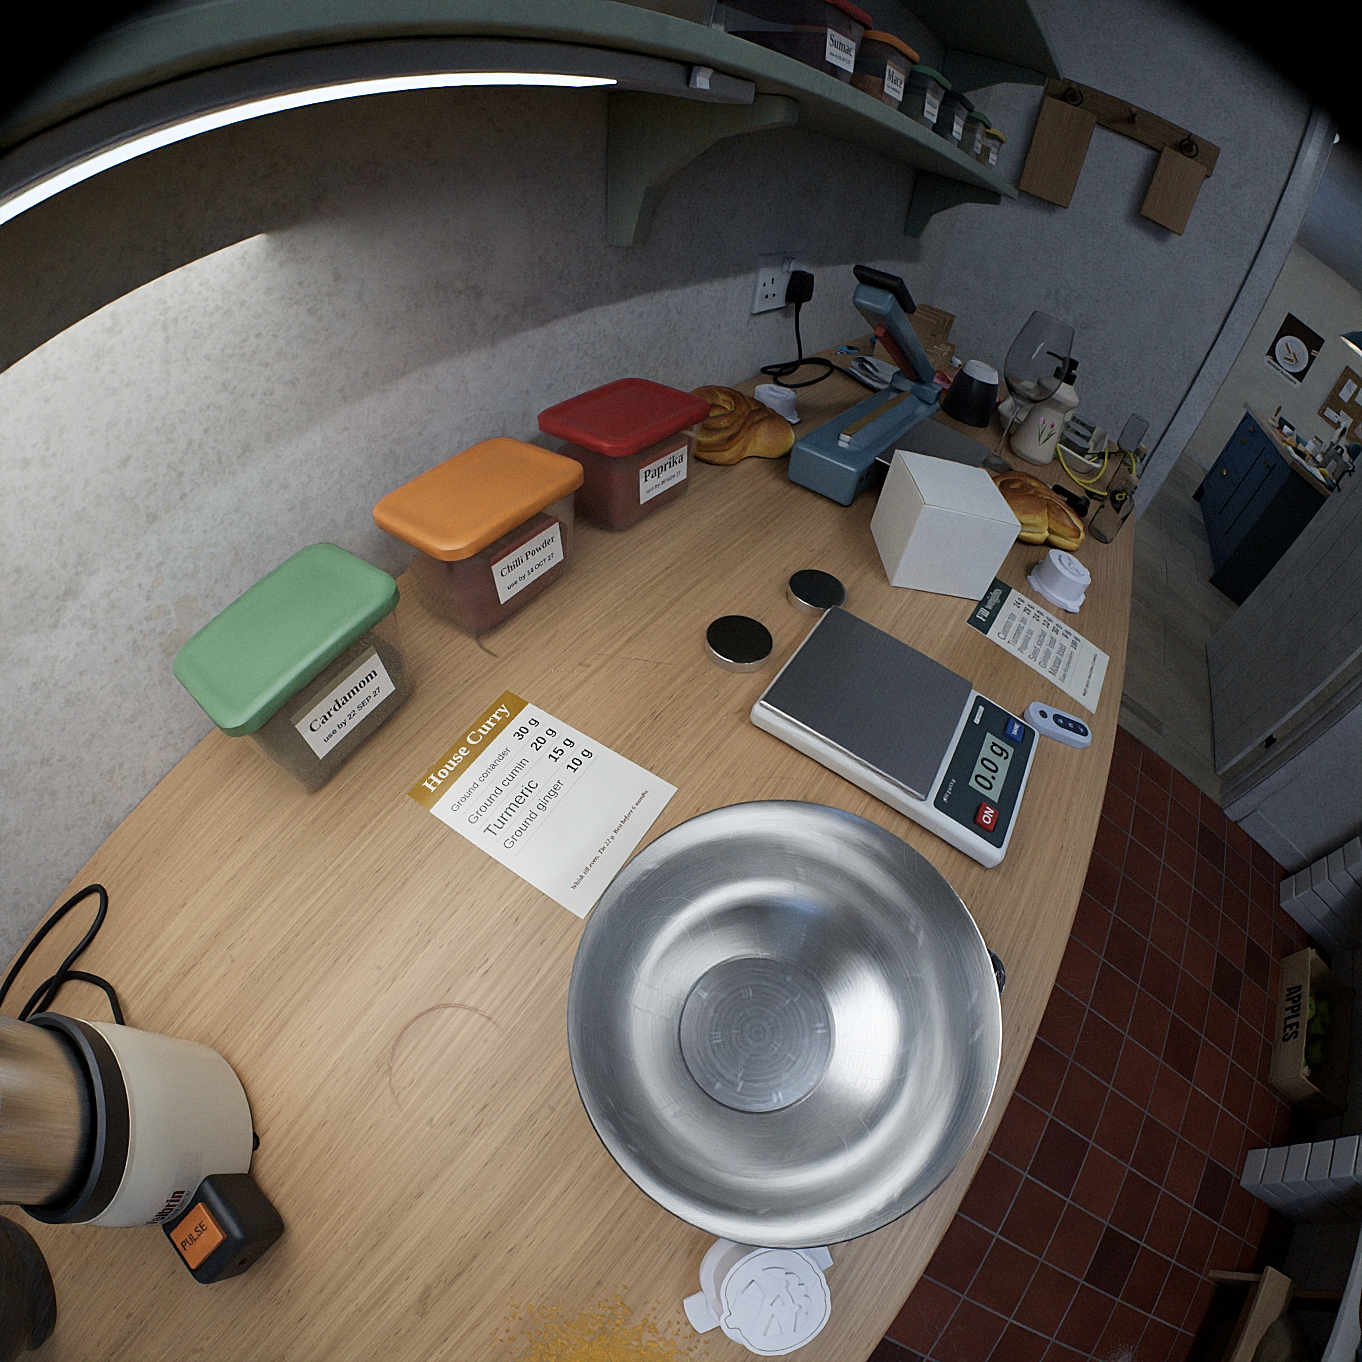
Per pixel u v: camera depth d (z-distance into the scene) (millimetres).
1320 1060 1010
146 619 284
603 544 491
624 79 143
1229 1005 1180
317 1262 219
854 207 607
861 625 420
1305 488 1564
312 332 263
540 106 237
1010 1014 308
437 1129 264
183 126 57
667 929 298
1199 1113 1035
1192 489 3087
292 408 289
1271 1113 1010
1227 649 1767
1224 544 2234
